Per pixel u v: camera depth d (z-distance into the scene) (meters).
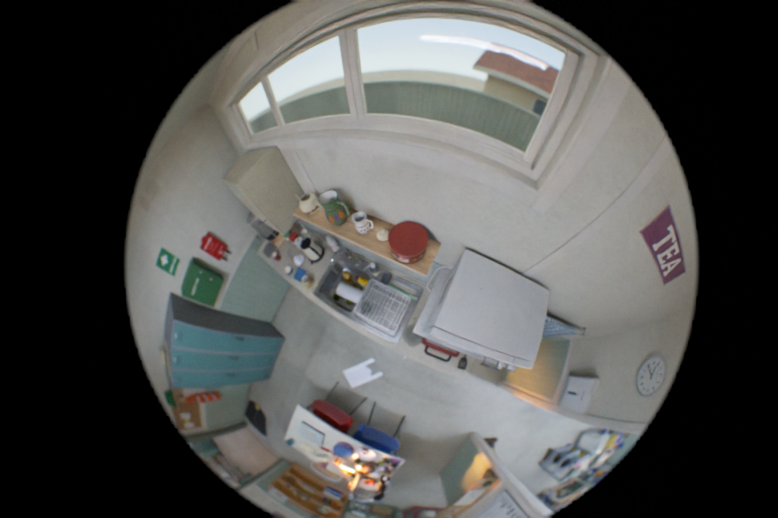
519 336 0.499
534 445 1.056
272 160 0.544
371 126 0.391
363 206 0.755
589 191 0.207
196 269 0.588
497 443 1.240
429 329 0.595
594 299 0.447
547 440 1.032
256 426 1.015
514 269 0.633
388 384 1.733
